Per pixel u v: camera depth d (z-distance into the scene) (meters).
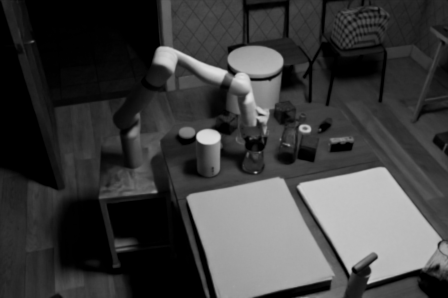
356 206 1.872
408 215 1.841
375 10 3.381
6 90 3.448
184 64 1.826
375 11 3.374
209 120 2.328
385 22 3.387
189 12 3.455
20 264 2.566
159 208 2.457
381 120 3.593
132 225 2.383
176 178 2.016
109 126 3.485
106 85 3.894
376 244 1.733
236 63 2.846
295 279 1.592
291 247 1.692
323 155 2.143
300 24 3.789
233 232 1.740
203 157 1.949
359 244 1.731
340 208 1.863
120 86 3.887
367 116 3.627
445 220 2.849
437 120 3.602
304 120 2.312
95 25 4.697
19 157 3.214
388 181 1.982
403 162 3.237
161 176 2.244
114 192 2.160
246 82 1.817
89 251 2.638
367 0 3.819
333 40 3.512
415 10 4.020
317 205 1.873
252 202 1.854
